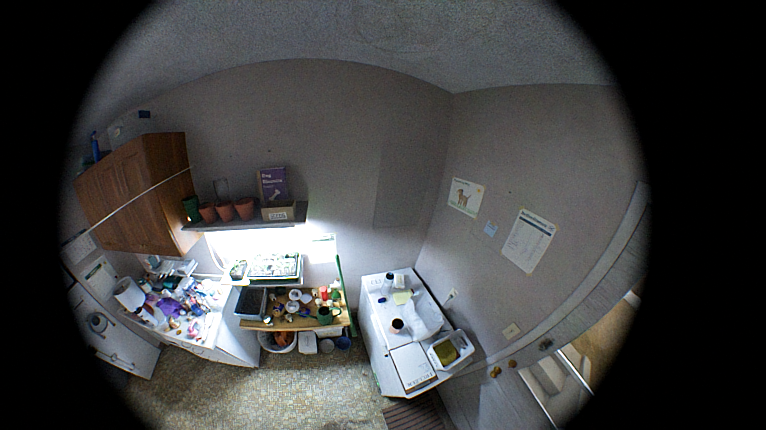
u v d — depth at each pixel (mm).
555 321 197
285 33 279
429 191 1062
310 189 859
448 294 964
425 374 530
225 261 929
